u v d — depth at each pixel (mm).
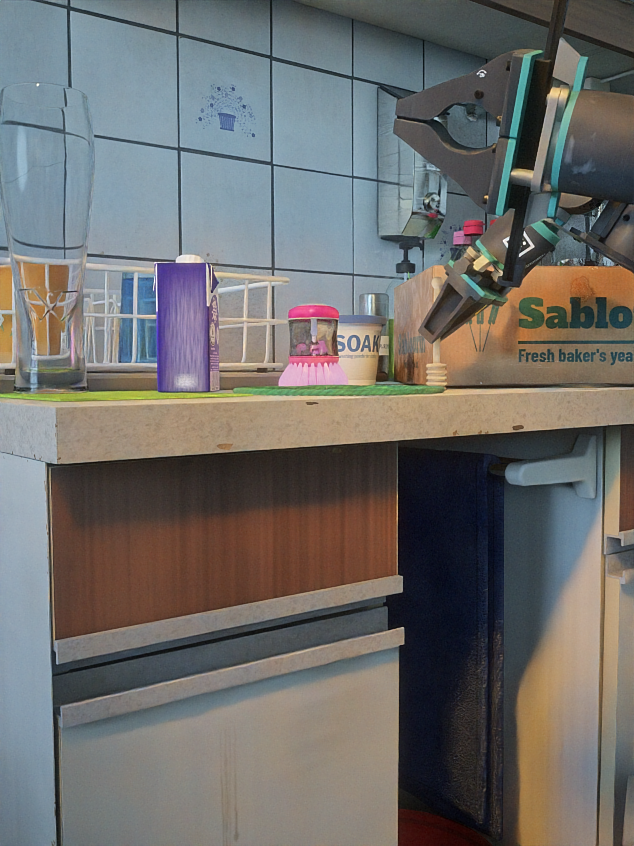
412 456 984
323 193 1386
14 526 601
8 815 641
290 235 1352
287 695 669
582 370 958
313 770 687
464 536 920
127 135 1187
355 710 710
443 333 853
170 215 1230
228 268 1290
